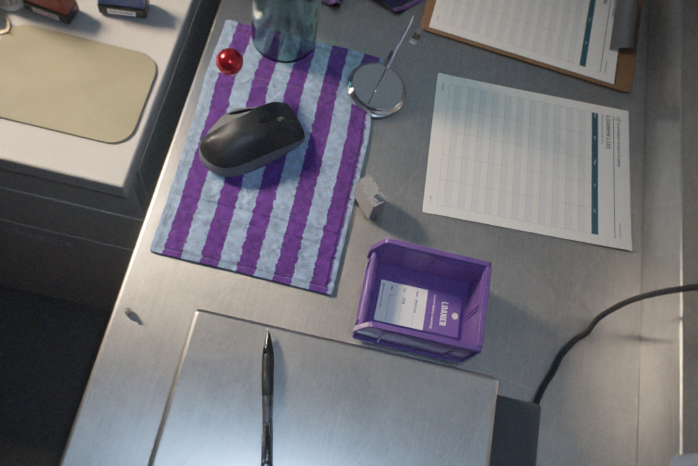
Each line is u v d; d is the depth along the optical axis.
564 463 0.782
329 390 0.698
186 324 0.787
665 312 0.806
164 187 0.847
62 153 0.825
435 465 0.684
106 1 0.882
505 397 0.752
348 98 0.925
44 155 0.821
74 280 1.359
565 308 0.855
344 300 0.822
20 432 1.526
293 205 0.855
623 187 0.931
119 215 0.970
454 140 0.926
